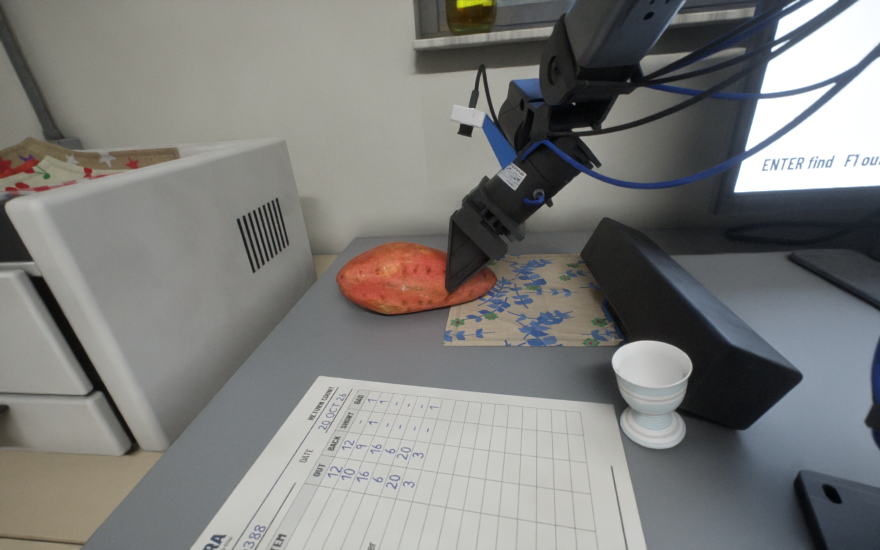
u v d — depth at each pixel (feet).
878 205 1.479
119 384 1.082
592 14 0.958
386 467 0.987
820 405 1.068
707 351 0.935
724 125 2.112
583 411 1.103
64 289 0.953
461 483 0.932
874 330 1.342
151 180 1.152
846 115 1.354
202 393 1.346
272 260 1.783
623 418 1.050
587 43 0.995
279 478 0.977
